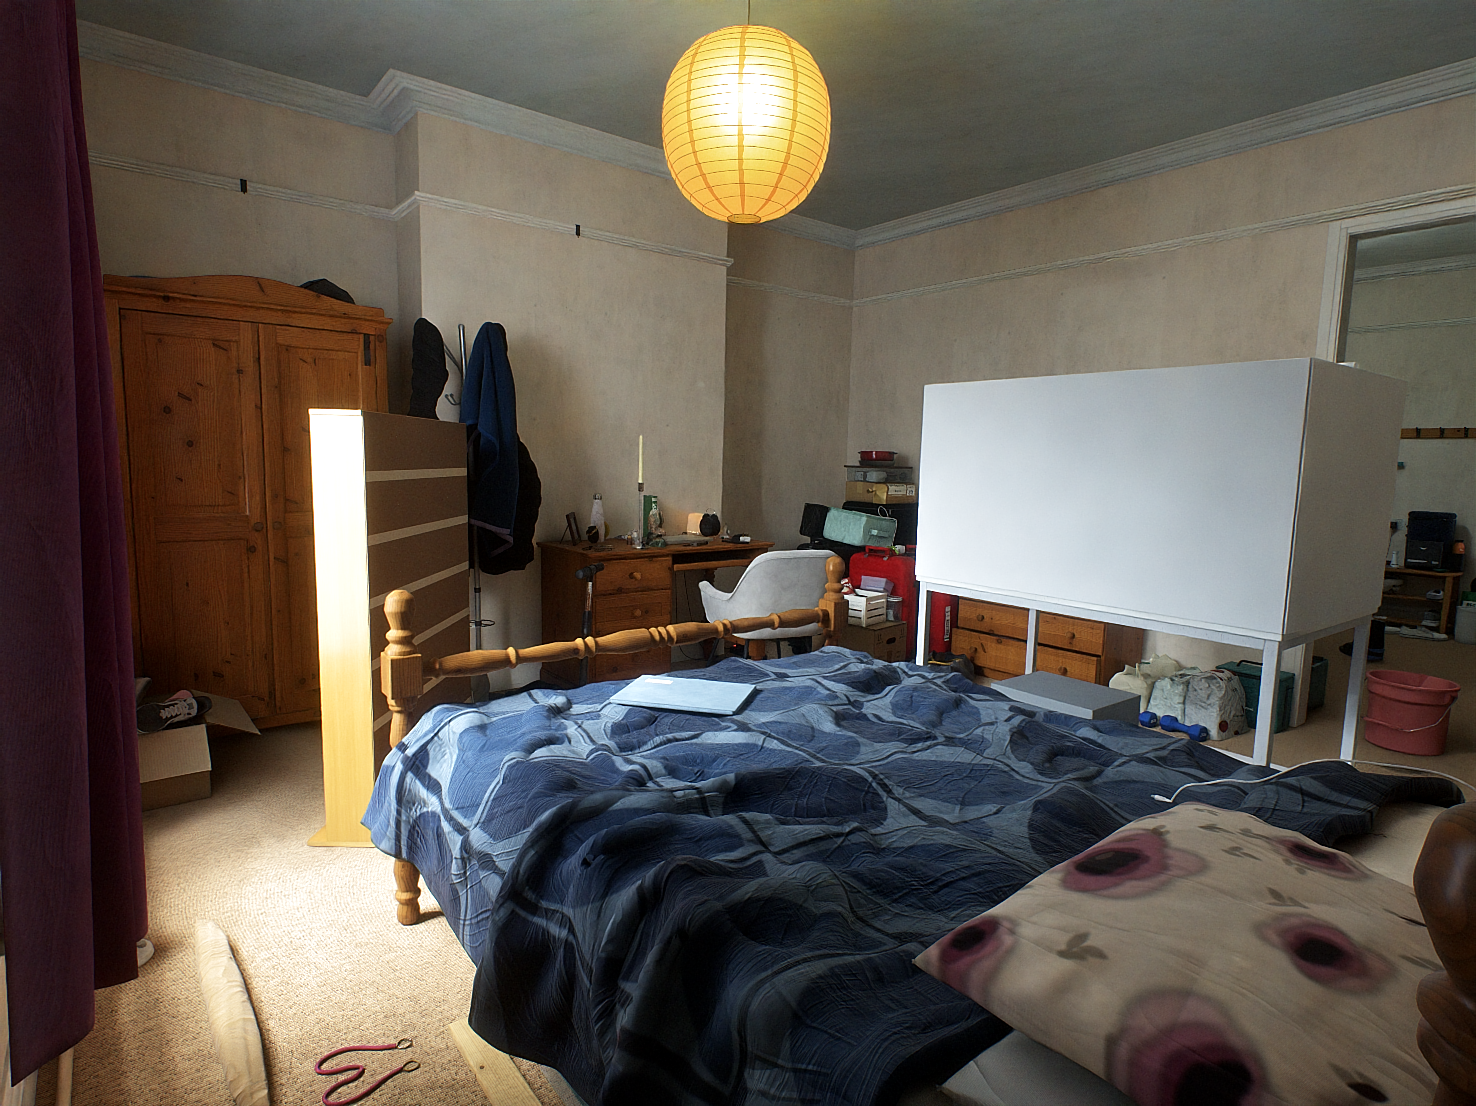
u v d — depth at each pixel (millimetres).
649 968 1071
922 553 2908
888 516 5128
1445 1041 423
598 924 1234
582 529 4326
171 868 2312
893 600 4504
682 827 1354
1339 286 3580
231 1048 1554
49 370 961
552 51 3206
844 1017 951
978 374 5080
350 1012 1738
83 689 1031
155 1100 1493
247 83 3491
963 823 1473
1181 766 1764
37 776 983
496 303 3913
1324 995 724
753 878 1254
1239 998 720
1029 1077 813
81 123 1100
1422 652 5473
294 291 3249
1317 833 1140
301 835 2527
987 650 4491
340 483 2325
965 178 4530
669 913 1175
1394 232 3498
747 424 5405
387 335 3971
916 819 1475
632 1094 1008
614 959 1182
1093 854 988
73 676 1011
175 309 3017
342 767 2425
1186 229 4075
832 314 5770
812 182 2761
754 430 5447
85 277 1075
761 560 3447
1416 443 6260
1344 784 1249
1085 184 4440
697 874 1197
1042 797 1531
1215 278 3983
